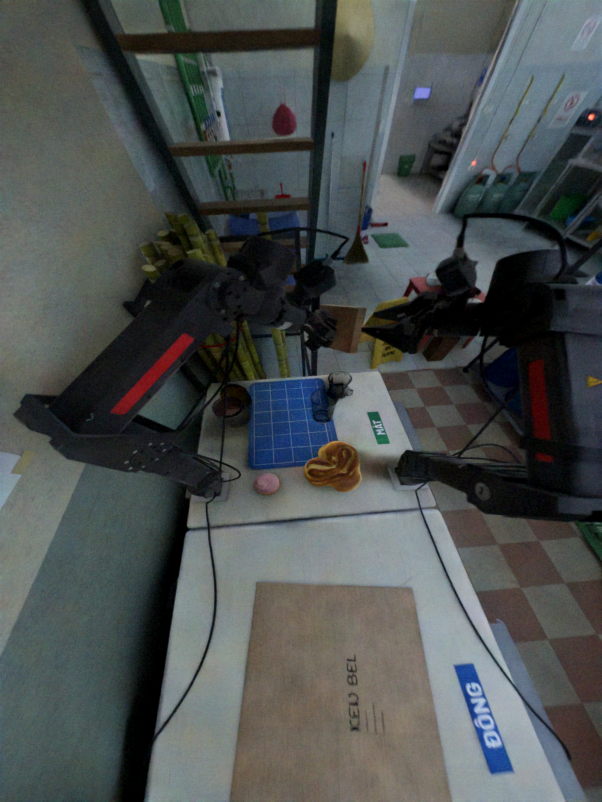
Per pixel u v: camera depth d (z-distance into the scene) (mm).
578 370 211
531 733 372
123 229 624
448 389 1812
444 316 332
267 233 284
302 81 1885
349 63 1787
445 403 1735
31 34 433
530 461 232
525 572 1137
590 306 220
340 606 463
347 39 1647
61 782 328
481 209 3893
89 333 473
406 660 418
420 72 4558
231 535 544
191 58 1319
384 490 596
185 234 683
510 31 2555
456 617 453
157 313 239
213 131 1570
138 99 731
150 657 521
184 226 656
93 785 369
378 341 1741
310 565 507
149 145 829
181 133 1180
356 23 1617
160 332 230
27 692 305
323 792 342
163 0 985
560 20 2523
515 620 1037
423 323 352
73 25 541
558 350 218
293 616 456
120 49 634
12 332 341
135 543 521
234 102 1953
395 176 5798
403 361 2002
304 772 352
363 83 1918
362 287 2732
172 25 1060
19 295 356
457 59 4457
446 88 4760
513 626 1026
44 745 315
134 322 241
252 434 696
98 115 585
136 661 482
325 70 701
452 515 1291
